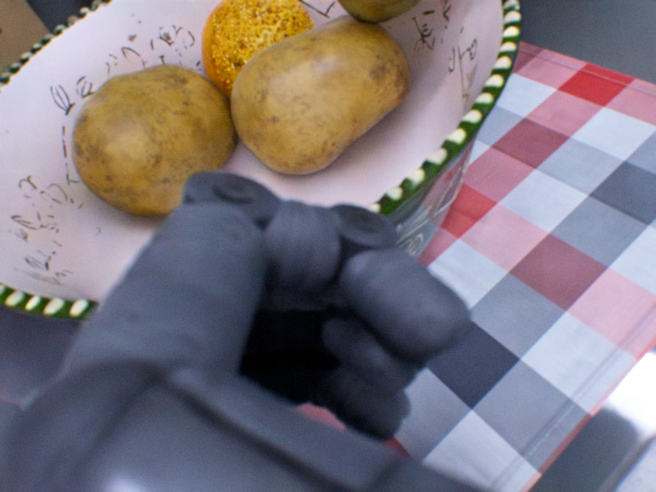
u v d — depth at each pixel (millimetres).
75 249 226
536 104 308
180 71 258
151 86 242
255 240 59
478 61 184
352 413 97
